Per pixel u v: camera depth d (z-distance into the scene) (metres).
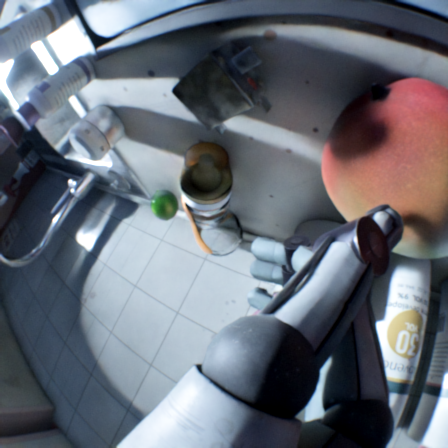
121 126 0.235
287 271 0.110
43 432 0.166
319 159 0.163
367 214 0.067
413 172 0.055
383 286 0.196
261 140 0.176
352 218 0.095
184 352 0.286
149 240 0.410
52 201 0.592
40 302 0.380
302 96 0.122
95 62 0.153
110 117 0.216
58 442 0.169
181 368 0.272
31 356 0.302
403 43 0.059
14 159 0.608
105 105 0.215
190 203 0.213
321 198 0.204
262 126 0.162
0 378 0.180
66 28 0.114
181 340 0.297
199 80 0.113
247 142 0.185
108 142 0.227
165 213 0.336
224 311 0.311
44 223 0.539
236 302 0.316
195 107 0.135
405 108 0.054
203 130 0.195
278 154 0.181
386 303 0.180
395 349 0.143
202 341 0.292
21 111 0.115
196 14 0.086
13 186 0.639
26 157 0.618
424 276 0.169
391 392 0.120
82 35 0.111
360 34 0.069
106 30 0.108
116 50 0.125
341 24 0.069
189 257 0.373
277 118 0.148
